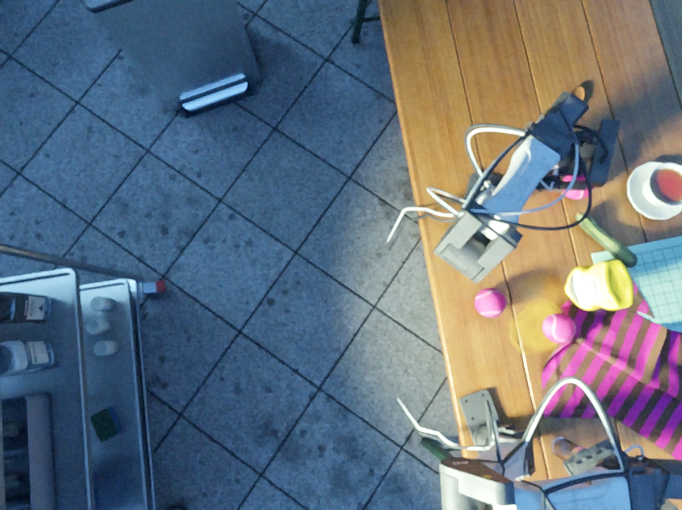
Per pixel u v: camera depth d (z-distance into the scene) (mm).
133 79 1929
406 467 1681
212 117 1901
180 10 1398
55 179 1861
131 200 1846
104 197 1848
